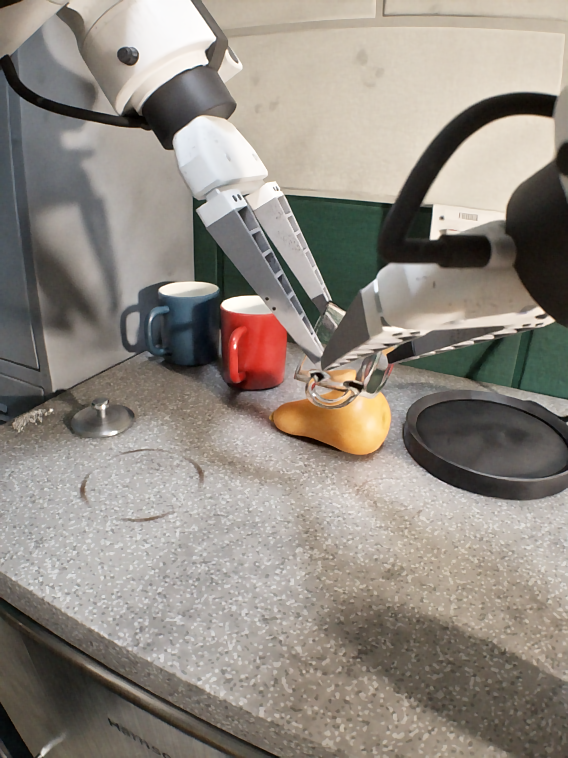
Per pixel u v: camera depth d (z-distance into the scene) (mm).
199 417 542
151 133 623
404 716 245
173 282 744
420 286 167
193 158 284
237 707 251
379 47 554
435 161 131
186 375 639
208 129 294
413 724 241
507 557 359
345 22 558
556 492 428
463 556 361
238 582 334
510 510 410
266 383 603
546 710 243
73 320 581
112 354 657
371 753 226
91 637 296
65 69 475
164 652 279
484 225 157
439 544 373
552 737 227
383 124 589
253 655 281
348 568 349
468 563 354
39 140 474
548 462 450
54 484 421
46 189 499
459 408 546
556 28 465
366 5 538
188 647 283
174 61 284
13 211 497
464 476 431
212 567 346
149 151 629
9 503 392
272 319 571
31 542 354
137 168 617
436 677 268
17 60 423
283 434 516
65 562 339
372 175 620
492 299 159
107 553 351
